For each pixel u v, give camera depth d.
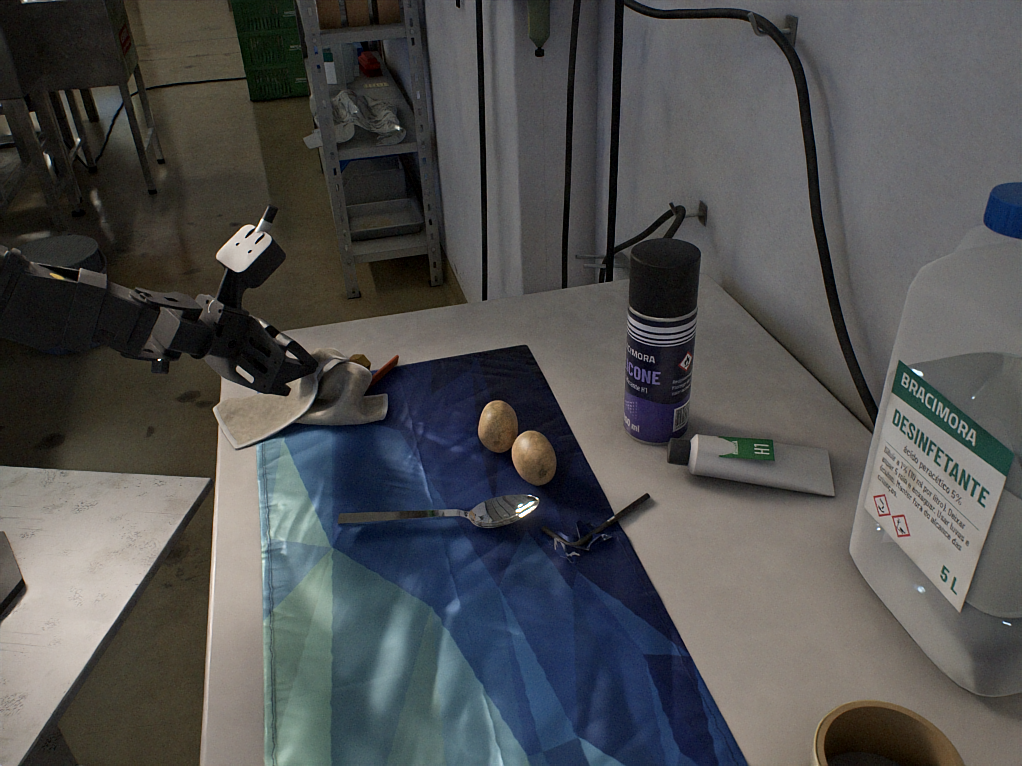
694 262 0.774
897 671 0.636
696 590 0.708
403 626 0.686
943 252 0.783
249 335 0.820
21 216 3.577
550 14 1.519
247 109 4.828
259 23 5.109
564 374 0.990
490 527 0.765
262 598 0.718
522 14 1.506
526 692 0.630
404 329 1.091
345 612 0.701
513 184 1.704
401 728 0.609
